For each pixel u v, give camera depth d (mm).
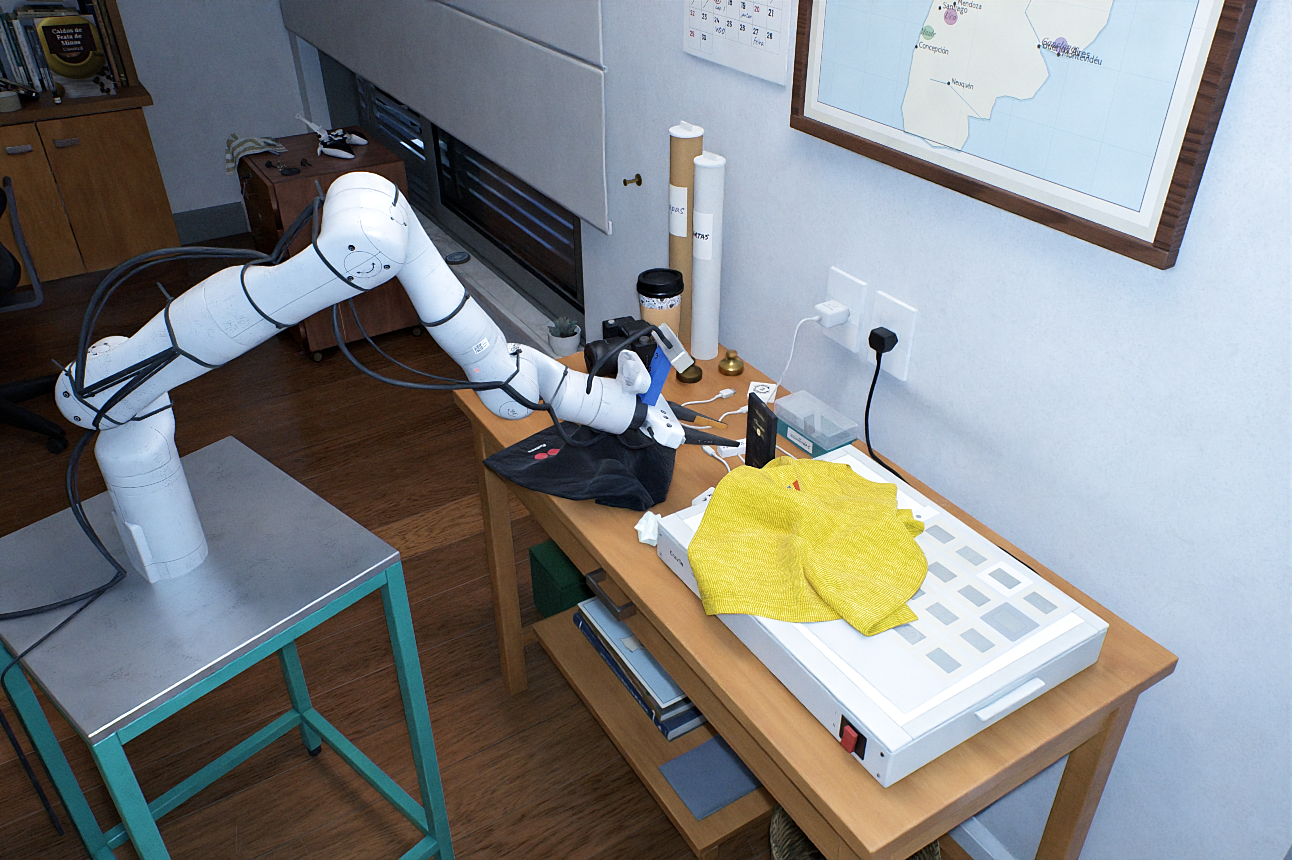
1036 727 1158
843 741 1106
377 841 1898
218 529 1459
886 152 1431
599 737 2097
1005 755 1126
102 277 3851
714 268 1794
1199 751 1305
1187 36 1037
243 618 1304
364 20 3209
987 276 1369
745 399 1771
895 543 1274
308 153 3317
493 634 2351
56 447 2972
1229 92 1030
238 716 2153
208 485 1550
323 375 3380
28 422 2964
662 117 1943
